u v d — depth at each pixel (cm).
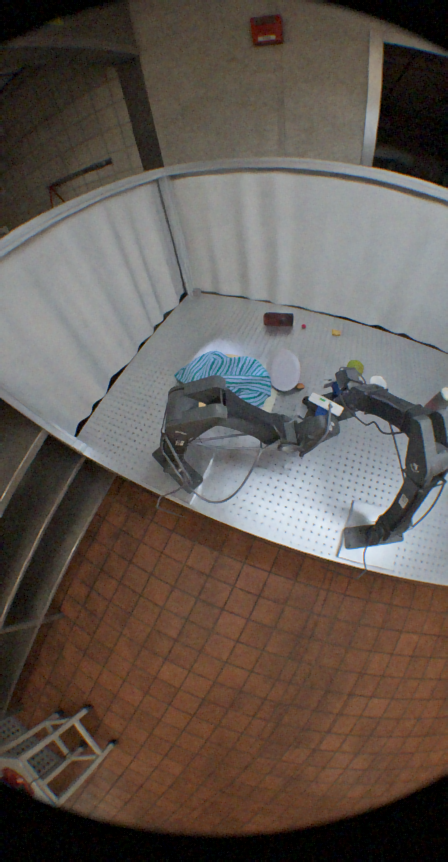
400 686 63.7
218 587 117.7
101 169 99.5
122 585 121.4
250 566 122.3
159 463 78.6
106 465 83.1
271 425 49.3
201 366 93.1
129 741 59.1
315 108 47.4
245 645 97.6
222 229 94.3
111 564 128.8
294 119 55.2
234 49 28.9
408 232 61.3
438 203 45.2
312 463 75.2
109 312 87.0
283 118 56.1
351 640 89.4
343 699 68.4
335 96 39.3
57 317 67.4
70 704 72.3
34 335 62.9
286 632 99.0
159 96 54.8
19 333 57.3
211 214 88.4
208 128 69.0
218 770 45.8
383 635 86.4
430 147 164.1
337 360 95.7
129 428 90.2
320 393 88.4
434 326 86.6
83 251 64.7
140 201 75.4
